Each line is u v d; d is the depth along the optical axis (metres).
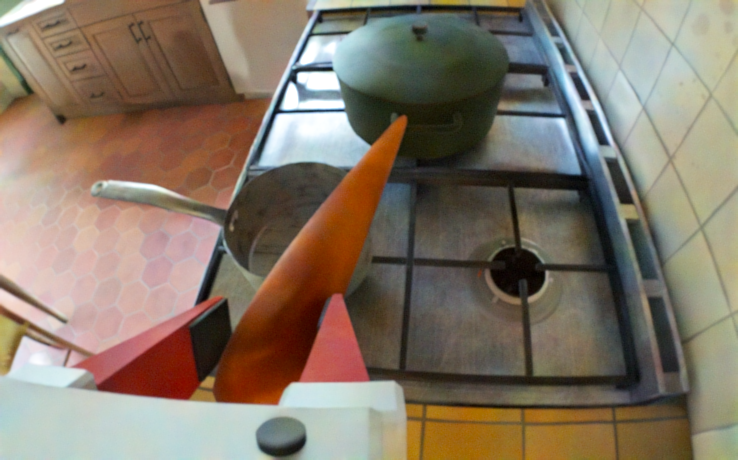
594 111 0.546
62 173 2.109
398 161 0.602
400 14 0.894
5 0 2.130
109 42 1.850
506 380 0.359
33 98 2.883
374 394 0.061
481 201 0.540
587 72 0.620
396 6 0.861
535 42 0.722
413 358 0.423
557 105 0.646
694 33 0.315
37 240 1.797
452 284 0.471
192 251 1.626
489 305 0.445
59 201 1.956
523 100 0.662
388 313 0.459
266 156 0.645
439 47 0.496
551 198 0.528
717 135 0.298
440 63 0.475
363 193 0.169
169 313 1.458
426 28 0.488
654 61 0.403
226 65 1.954
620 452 0.306
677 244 0.370
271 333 0.127
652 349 0.328
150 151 2.086
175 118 2.245
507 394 0.379
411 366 0.418
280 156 0.640
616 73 0.510
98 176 2.029
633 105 0.467
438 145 0.518
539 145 0.592
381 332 0.446
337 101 0.712
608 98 0.544
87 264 1.654
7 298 1.588
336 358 0.086
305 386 0.065
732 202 0.279
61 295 1.564
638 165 0.461
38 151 2.320
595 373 0.382
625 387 0.355
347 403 0.059
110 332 1.430
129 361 0.083
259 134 0.620
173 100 2.273
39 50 1.897
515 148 0.593
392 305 0.464
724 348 0.275
